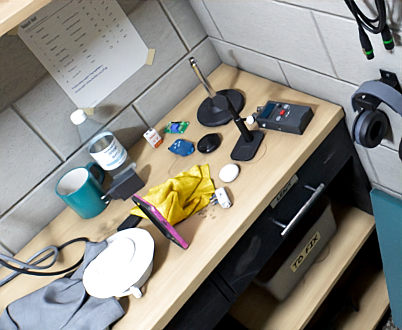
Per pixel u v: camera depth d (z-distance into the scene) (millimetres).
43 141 1299
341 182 1661
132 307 1116
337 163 1445
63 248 1279
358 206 1706
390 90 1129
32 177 1298
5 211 1268
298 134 1346
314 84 1396
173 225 1243
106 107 1401
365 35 1013
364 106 1125
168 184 1283
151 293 1129
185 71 1560
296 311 1526
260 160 1319
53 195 1347
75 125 1350
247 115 1448
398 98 1123
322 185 1345
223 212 1233
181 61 1542
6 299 1215
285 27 1295
